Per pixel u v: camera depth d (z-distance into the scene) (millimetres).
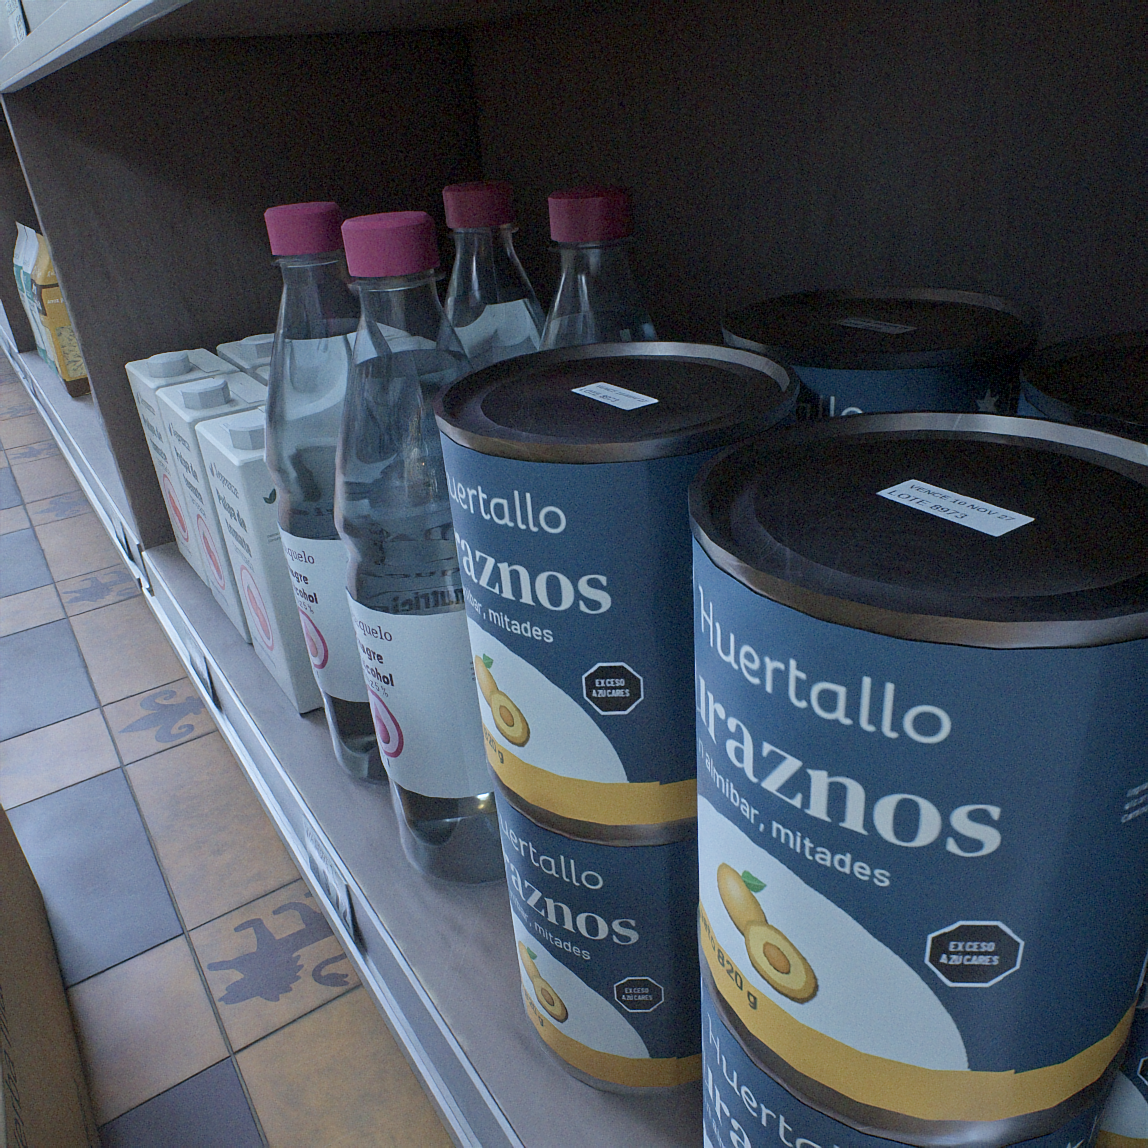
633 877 276
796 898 175
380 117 765
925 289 338
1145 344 264
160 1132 448
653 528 223
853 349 283
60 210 666
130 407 736
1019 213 439
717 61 564
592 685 244
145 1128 450
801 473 197
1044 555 157
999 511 173
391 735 382
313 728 532
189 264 724
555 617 238
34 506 1231
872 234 510
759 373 268
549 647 243
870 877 162
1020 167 432
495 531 237
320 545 416
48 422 1269
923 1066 178
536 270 806
